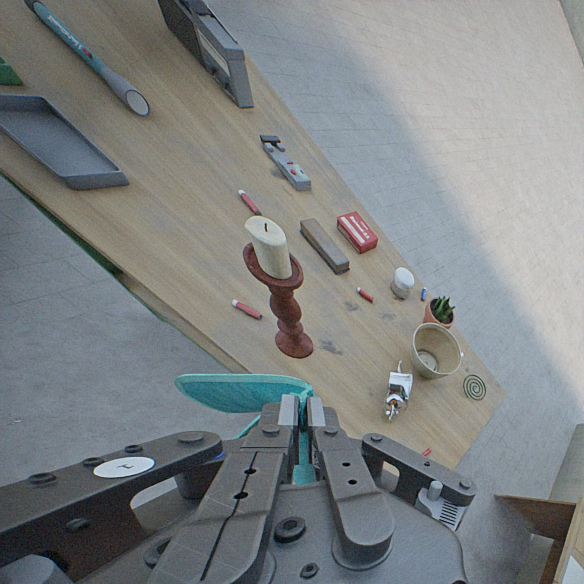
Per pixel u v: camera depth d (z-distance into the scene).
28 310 0.735
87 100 0.384
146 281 0.392
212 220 0.455
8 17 0.350
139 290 0.744
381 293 0.648
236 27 1.214
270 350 0.478
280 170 0.542
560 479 2.222
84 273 0.809
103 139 0.388
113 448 0.783
